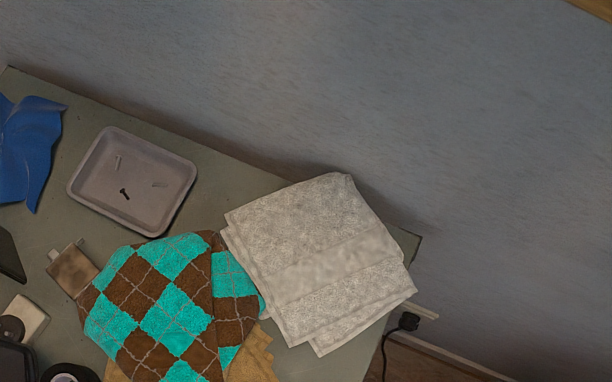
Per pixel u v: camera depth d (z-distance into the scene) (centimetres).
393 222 72.0
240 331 57.0
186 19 49.6
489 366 122.6
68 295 60.6
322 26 42.6
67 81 75.6
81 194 66.3
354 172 63.9
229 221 63.8
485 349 110.3
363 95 49.0
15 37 68.9
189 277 57.1
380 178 62.3
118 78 67.7
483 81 39.9
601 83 34.0
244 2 43.9
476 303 86.7
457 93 42.7
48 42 66.2
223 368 56.6
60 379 57.3
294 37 45.5
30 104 68.2
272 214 62.9
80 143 69.0
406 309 103.3
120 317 56.9
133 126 69.6
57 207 66.5
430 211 64.2
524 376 117.3
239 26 47.3
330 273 61.5
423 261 80.1
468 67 39.3
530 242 59.7
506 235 60.9
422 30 38.0
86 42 62.1
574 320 74.5
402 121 50.0
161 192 66.8
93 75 70.0
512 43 35.0
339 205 63.2
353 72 46.4
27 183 66.3
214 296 58.6
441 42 38.2
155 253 58.4
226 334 56.9
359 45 42.8
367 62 44.3
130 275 57.8
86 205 64.0
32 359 54.2
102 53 63.1
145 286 57.5
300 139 62.2
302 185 64.4
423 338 124.7
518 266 66.9
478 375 130.6
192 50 54.3
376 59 43.5
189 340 56.0
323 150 62.2
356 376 61.2
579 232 52.7
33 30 64.7
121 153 68.3
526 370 111.7
